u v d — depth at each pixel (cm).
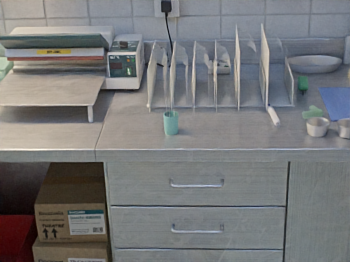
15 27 216.2
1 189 245.4
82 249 206.5
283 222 172.6
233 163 165.0
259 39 211.1
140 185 169.8
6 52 193.1
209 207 171.9
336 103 182.2
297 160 160.4
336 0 205.5
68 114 182.6
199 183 168.4
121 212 174.2
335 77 201.5
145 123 175.3
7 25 216.0
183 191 169.9
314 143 161.2
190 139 165.6
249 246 177.0
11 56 193.2
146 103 187.8
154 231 176.5
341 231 172.9
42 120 179.4
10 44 190.0
